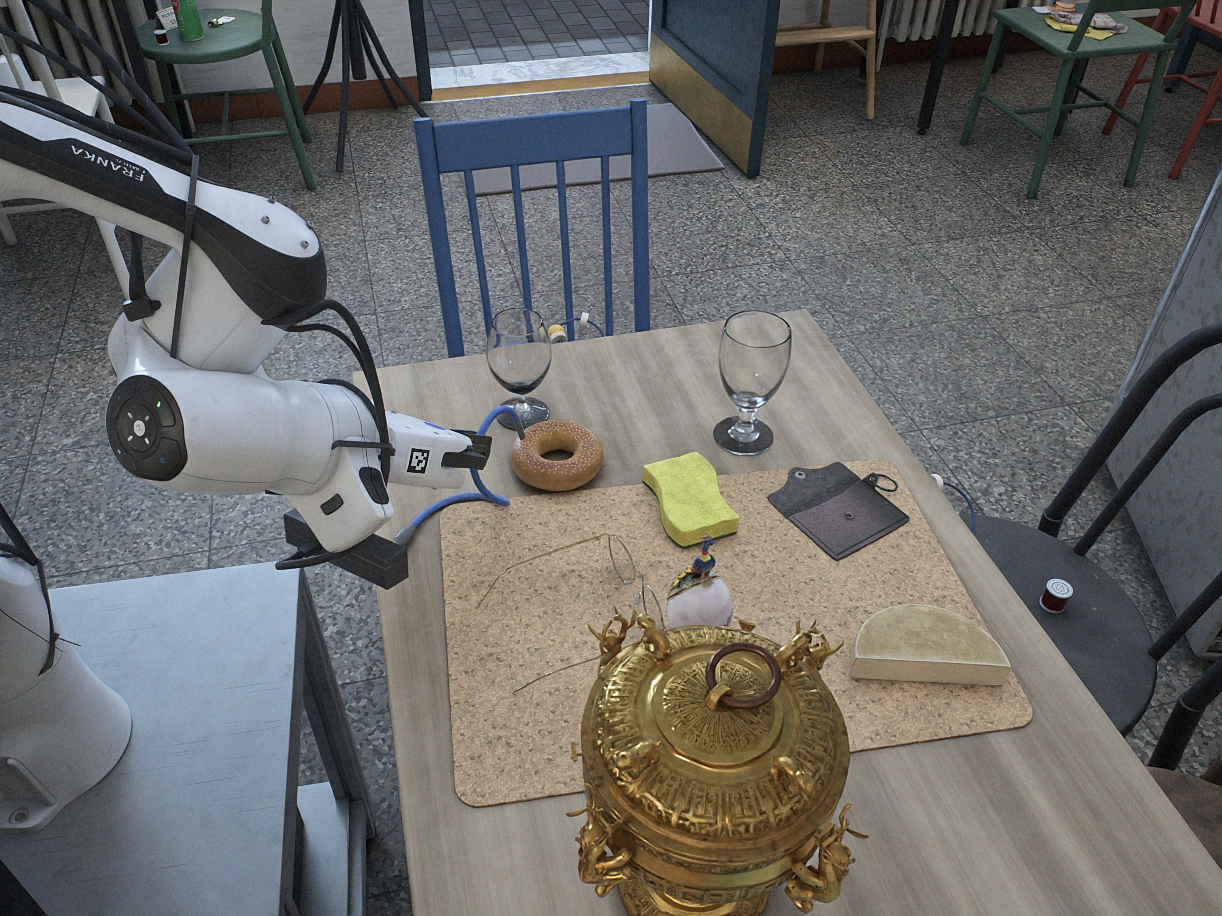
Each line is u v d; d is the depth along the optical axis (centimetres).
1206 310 182.0
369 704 174.2
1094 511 213.1
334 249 291.5
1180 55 380.9
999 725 85.4
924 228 305.9
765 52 301.3
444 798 79.8
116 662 105.1
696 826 56.0
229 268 65.8
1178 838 78.1
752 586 96.8
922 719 85.7
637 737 59.4
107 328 259.5
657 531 102.2
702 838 56.3
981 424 234.7
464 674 88.6
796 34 343.0
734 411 117.6
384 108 369.1
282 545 202.4
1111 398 243.0
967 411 238.4
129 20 269.1
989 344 259.6
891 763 82.8
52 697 88.1
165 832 91.0
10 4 213.3
